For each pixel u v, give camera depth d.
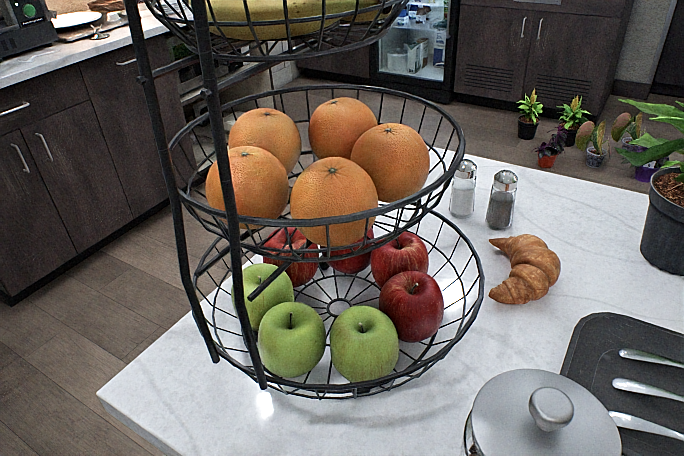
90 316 1.871
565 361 0.537
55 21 2.050
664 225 0.641
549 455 0.310
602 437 0.320
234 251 0.356
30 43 1.759
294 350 0.500
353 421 0.516
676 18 3.000
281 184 0.429
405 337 0.552
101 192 2.038
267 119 0.486
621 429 0.487
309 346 0.505
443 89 3.271
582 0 2.587
